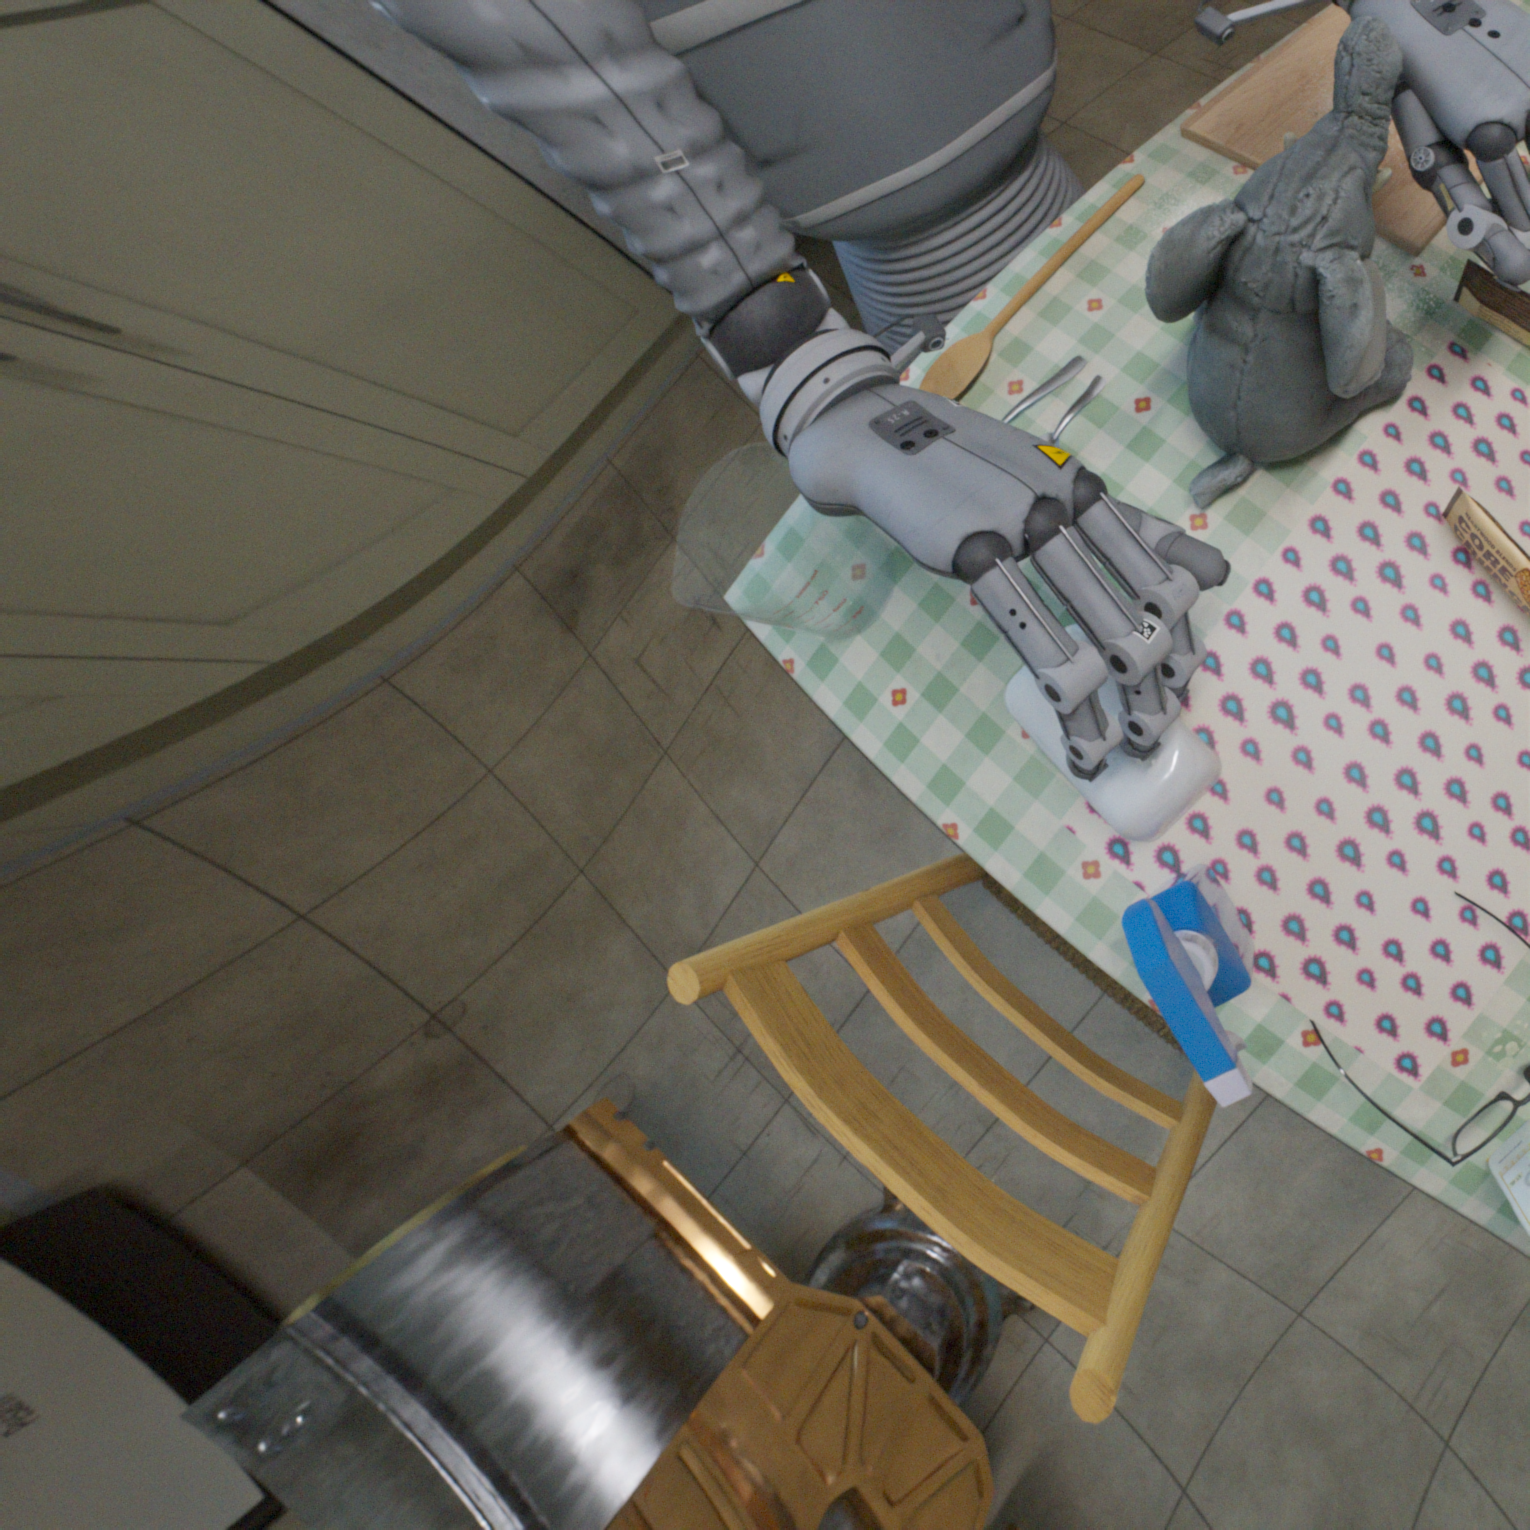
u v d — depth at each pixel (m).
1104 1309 0.377
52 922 1.255
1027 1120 0.515
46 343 0.924
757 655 1.343
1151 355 0.619
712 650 1.346
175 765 1.271
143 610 1.090
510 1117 1.163
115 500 1.015
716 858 1.261
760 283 0.370
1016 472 0.378
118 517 1.025
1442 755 0.549
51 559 1.027
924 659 0.569
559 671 1.338
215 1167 1.170
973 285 0.997
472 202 1.012
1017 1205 0.431
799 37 0.590
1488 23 0.383
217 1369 1.075
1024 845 0.541
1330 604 0.572
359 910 1.243
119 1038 1.214
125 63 0.862
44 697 1.110
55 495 0.995
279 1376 0.766
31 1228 1.120
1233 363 0.492
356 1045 1.196
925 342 0.503
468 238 1.028
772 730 1.313
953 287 0.989
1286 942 0.523
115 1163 1.179
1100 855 0.536
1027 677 0.511
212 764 1.294
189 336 0.955
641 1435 0.783
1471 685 0.559
